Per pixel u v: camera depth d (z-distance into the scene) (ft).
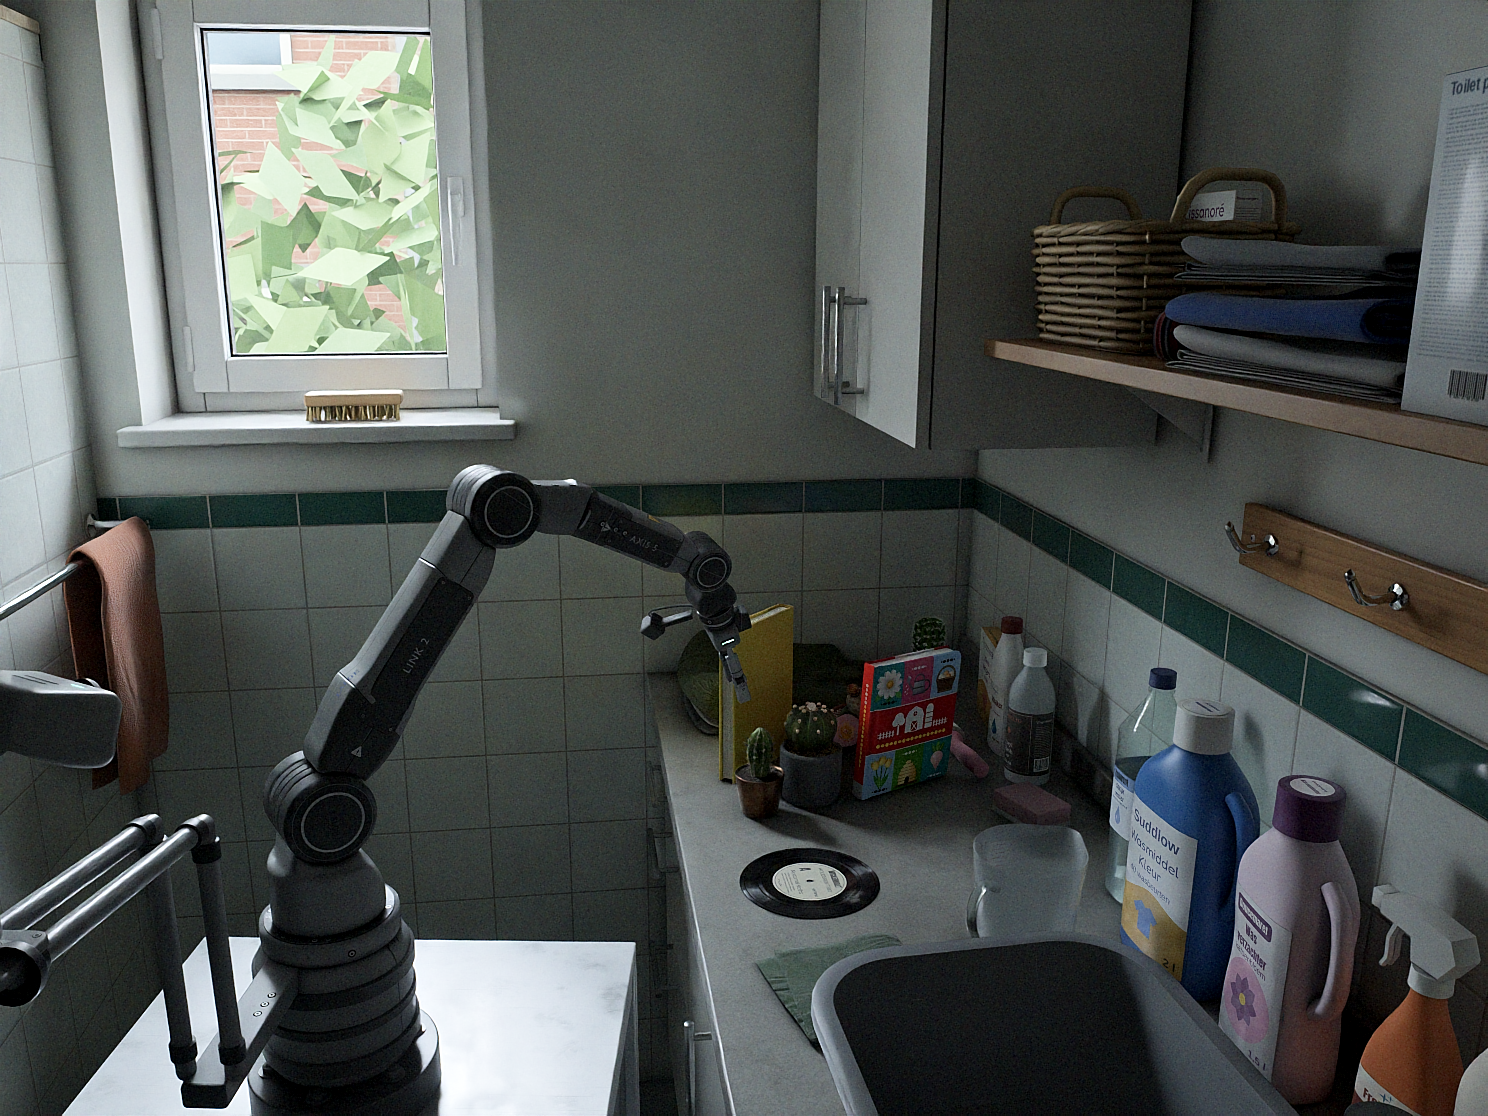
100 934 6.380
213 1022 4.592
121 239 6.247
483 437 6.616
